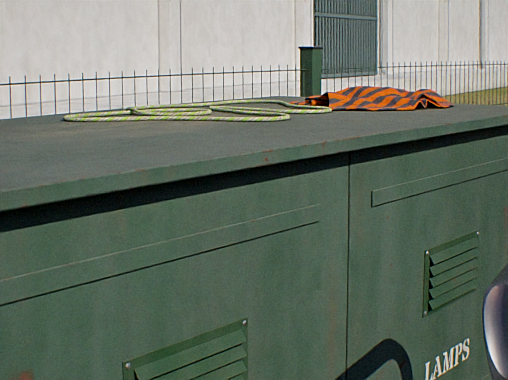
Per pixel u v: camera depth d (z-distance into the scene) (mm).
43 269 898
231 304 1140
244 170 1136
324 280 1301
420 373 1573
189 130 1360
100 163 982
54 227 907
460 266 1645
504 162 1767
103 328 972
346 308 1355
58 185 854
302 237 1248
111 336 982
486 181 1715
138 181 937
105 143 1188
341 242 1327
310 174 1249
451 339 1659
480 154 1682
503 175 1778
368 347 1419
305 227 1251
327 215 1291
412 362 1544
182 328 1072
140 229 1003
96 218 951
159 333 1042
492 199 1745
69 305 931
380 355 1452
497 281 1114
